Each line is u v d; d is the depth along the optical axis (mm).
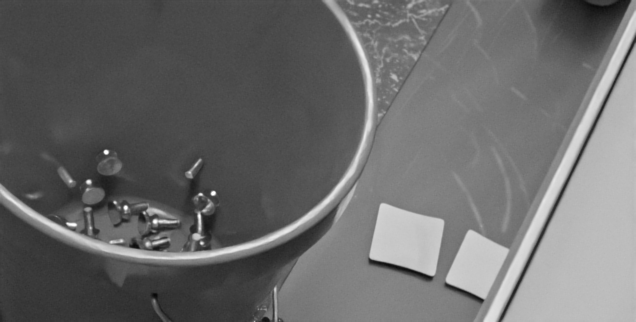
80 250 714
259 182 962
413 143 1133
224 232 1032
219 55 913
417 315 1050
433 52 1186
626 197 471
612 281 453
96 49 914
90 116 968
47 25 871
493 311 426
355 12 1193
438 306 1056
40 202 1014
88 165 1013
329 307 1042
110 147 1003
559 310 444
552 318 442
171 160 1012
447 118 1151
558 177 456
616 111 491
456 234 1093
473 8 1219
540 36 1214
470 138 1144
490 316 425
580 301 447
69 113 955
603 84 480
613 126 487
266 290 847
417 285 1063
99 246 713
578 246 458
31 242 731
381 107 1143
